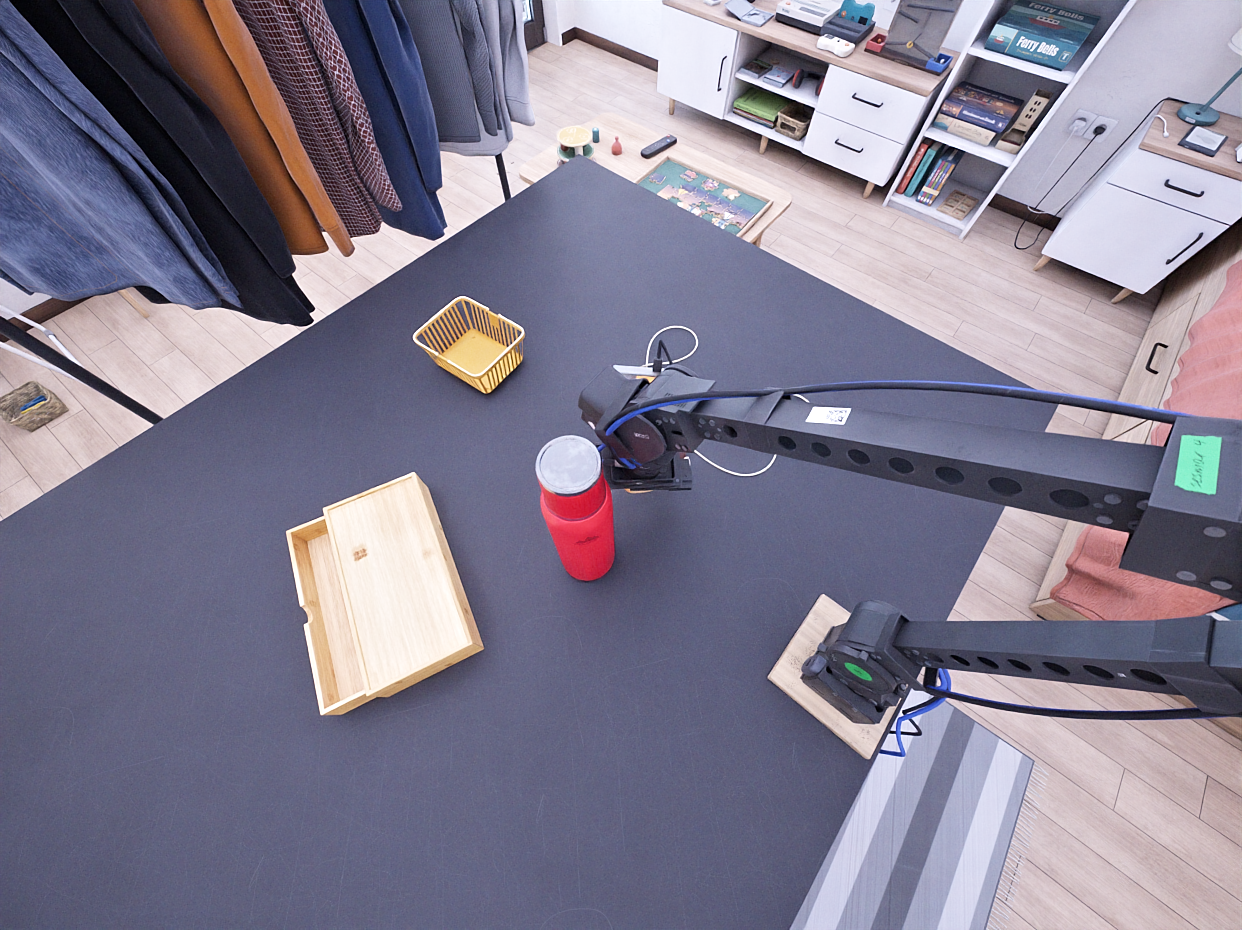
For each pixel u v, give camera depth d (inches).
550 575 29.11
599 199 46.13
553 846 23.04
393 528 28.02
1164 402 58.07
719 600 28.51
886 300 82.17
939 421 11.56
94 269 35.99
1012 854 47.16
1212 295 67.56
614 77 116.03
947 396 35.63
